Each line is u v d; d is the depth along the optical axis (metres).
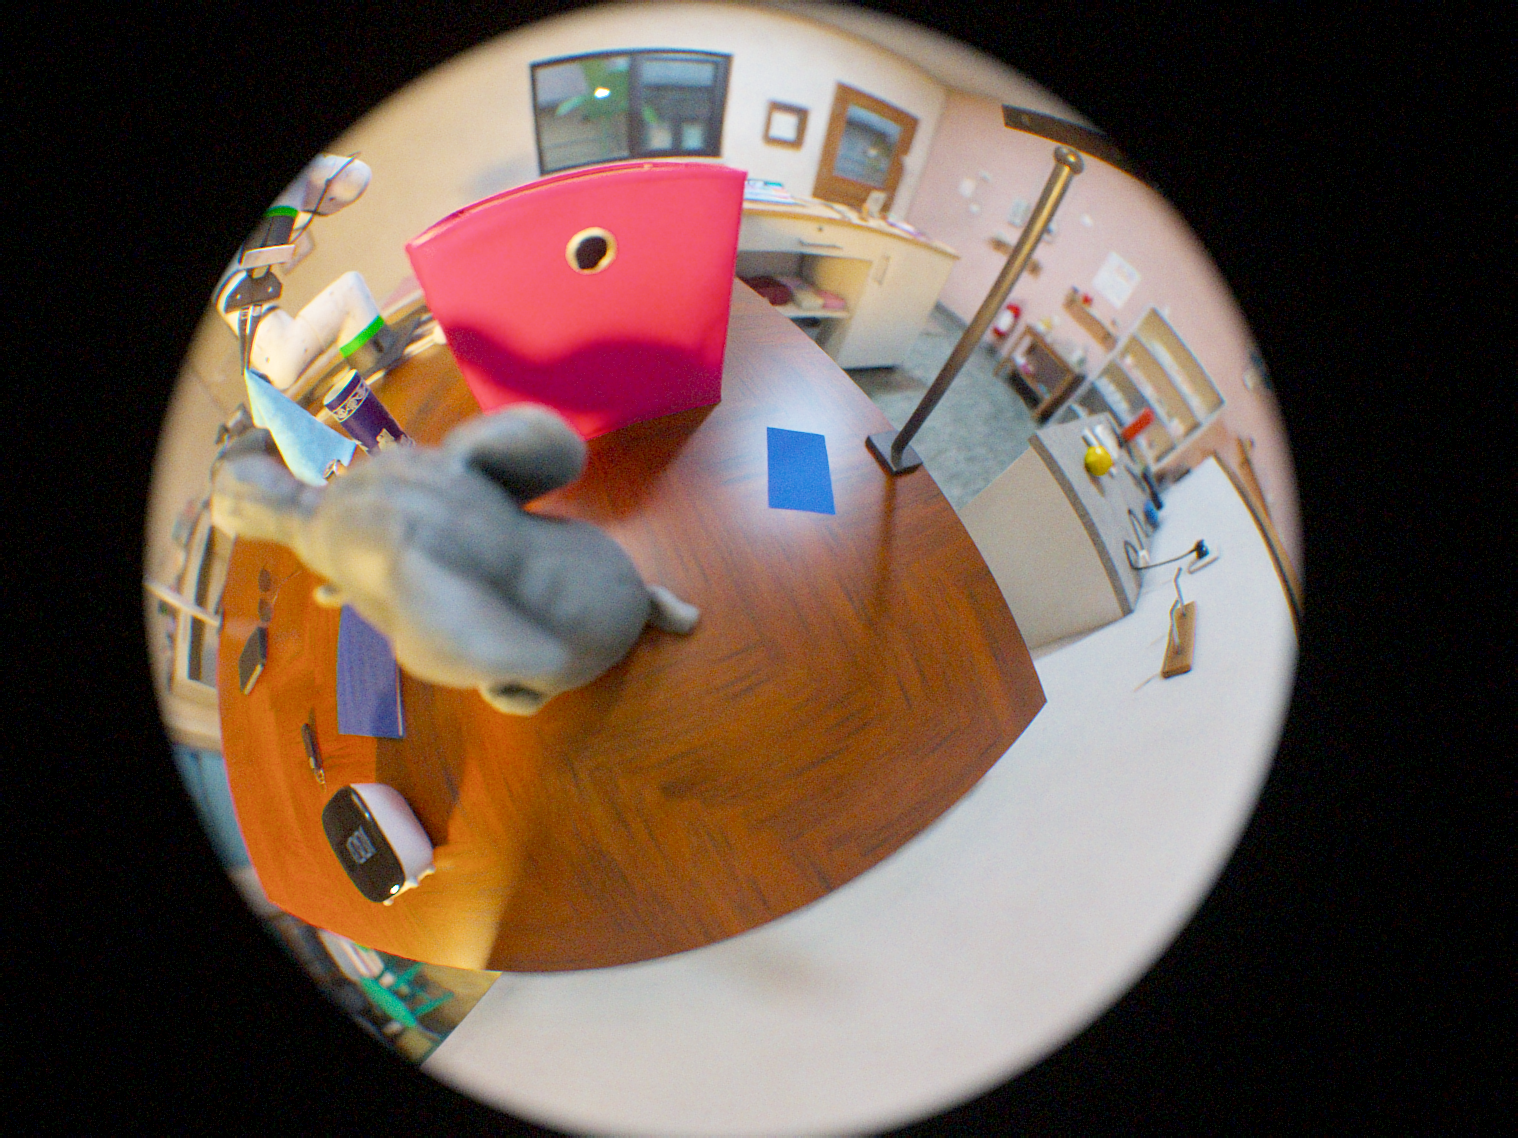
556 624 0.173
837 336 1.418
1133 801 0.103
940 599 0.325
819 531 0.341
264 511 0.056
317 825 0.134
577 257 0.320
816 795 0.248
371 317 0.331
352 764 0.191
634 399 0.338
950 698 0.285
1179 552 0.292
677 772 0.248
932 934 0.149
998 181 0.878
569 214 0.133
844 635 0.303
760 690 0.279
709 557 0.320
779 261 1.287
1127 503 0.484
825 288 1.297
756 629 0.299
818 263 1.230
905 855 0.294
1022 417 1.868
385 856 0.115
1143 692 0.197
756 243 0.810
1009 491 0.610
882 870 0.288
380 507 0.088
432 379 0.409
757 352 0.453
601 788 0.237
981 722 0.276
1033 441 0.499
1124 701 0.222
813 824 0.237
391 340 0.419
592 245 0.313
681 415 0.387
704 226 0.184
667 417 0.384
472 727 0.240
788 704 0.276
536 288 0.176
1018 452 1.665
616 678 0.273
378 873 0.104
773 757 0.259
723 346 0.321
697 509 0.339
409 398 0.391
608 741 0.253
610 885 0.202
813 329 1.341
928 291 1.165
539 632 0.127
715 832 0.231
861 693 0.283
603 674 0.273
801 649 0.295
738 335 0.469
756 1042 0.089
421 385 0.404
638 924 0.188
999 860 0.187
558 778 0.235
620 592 0.216
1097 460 0.438
